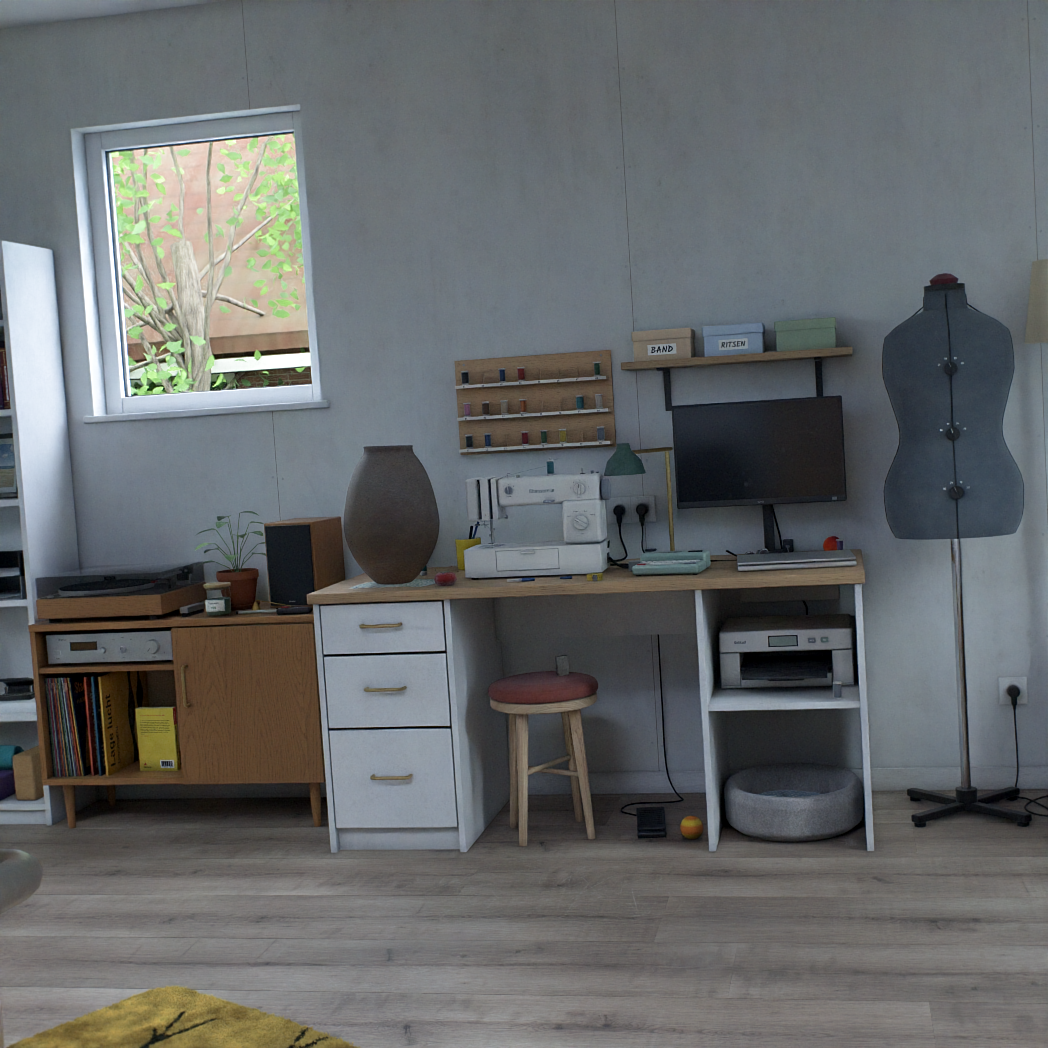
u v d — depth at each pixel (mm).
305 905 3877
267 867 4236
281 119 4951
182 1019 3133
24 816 4890
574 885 3903
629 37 4619
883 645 4613
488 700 4605
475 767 4409
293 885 4054
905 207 4499
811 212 4554
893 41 4468
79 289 5042
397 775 4281
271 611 4580
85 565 5117
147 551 5068
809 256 4565
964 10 4422
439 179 4771
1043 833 4097
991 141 4436
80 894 4094
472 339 4791
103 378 5145
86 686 4738
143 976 3439
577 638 4800
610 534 4753
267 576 4991
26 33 5008
